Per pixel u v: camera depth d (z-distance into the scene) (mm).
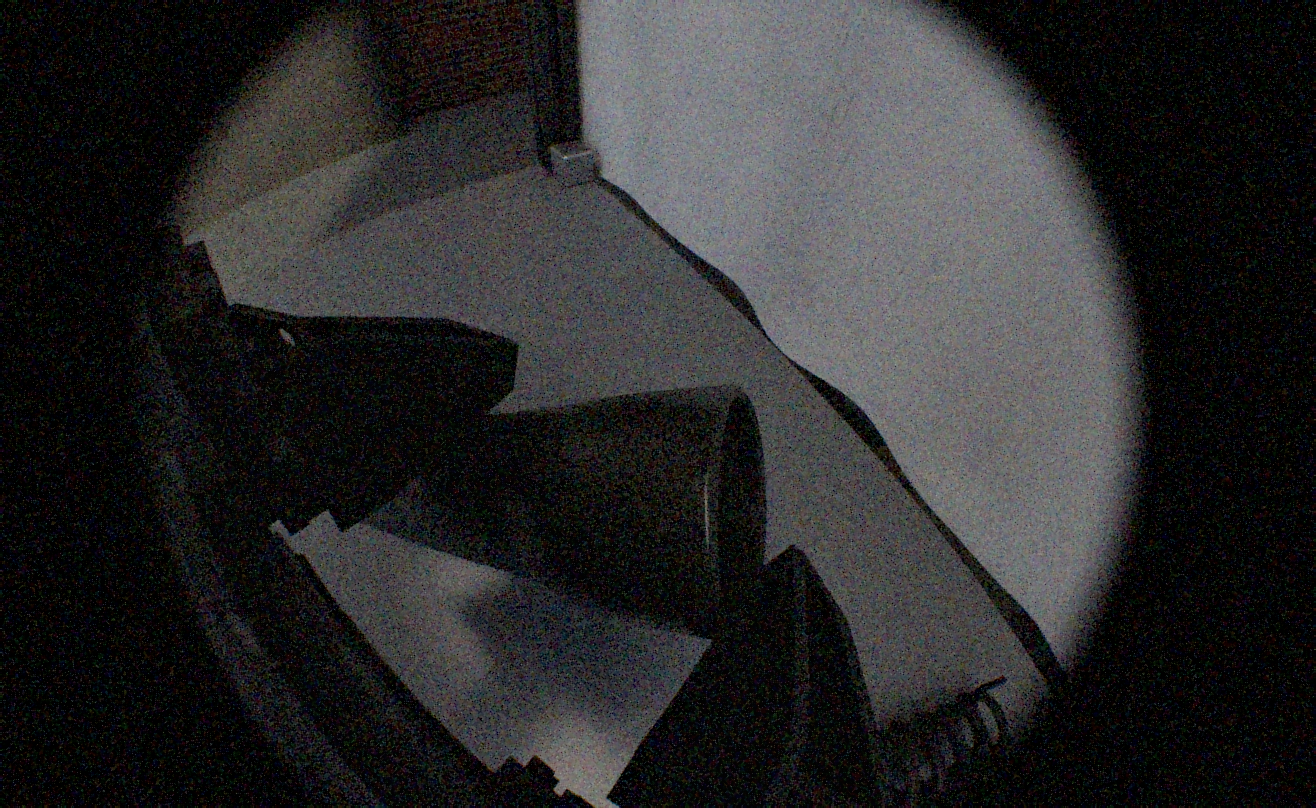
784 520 155
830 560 147
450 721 110
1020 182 80
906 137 98
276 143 1701
